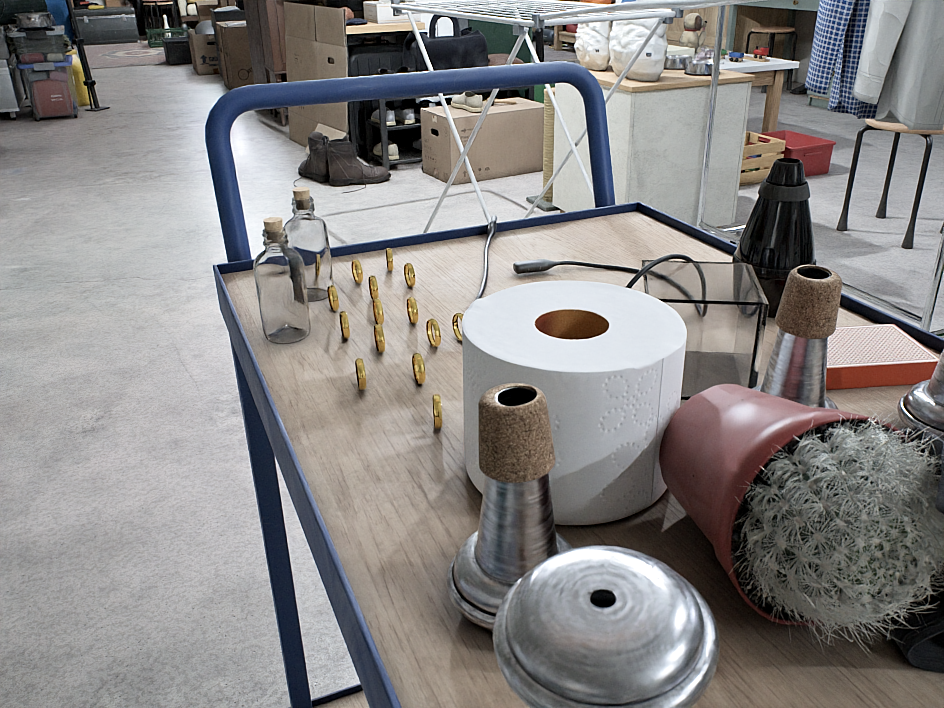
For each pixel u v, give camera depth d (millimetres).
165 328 2666
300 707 1071
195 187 4244
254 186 4238
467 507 477
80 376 2376
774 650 377
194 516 1778
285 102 853
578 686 226
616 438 434
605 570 257
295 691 1057
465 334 457
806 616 365
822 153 4159
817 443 355
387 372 631
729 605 403
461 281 798
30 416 2176
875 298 2389
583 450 434
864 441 344
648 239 899
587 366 421
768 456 357
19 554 1677
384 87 885
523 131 4251
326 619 1498
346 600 404
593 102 980
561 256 855
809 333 481
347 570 431
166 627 1488
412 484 499
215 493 1851
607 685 225
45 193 4197
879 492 327
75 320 2739
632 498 456
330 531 460
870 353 603
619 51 3060
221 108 828
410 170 4474
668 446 444
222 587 1578
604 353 435
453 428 556
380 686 358
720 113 3152
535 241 900
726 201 3334
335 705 1115
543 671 232
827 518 341
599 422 427
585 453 435
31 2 6011
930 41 1960
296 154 4876
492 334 458
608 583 252
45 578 1611
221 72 7818
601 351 437
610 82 3070
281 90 847
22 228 3669
